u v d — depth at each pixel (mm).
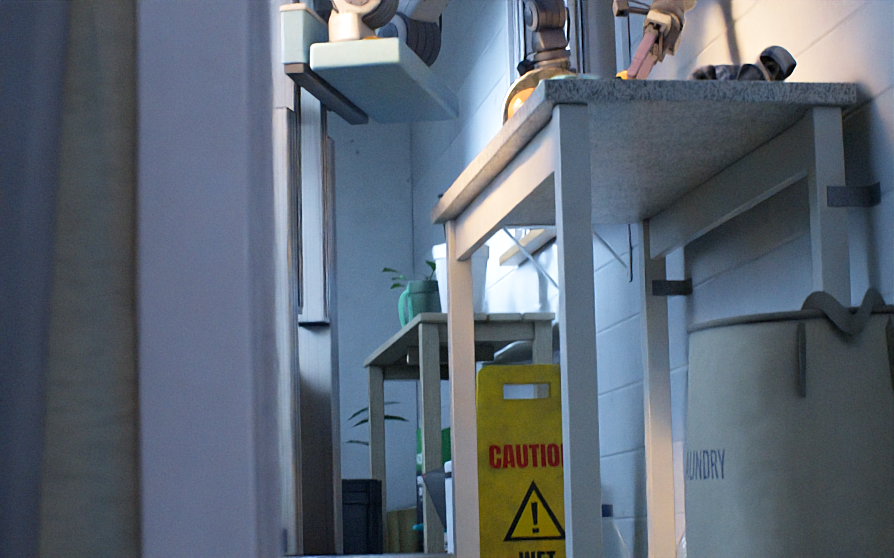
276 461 1226
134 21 1200
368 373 6488
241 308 1172
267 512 1222
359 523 5986
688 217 3861
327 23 4138
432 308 5983
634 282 4592
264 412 1229
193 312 1169
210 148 1181
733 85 3068
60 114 1077
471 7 6754
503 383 4556
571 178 3037
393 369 6502
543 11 3999
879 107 3057
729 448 2633
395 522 7013
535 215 4084
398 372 6503
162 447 1157
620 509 4733
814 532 2548
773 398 2588
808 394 2581
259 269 1191
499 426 4516
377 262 8142
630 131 3272
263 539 1172
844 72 3208
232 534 1156
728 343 2643
